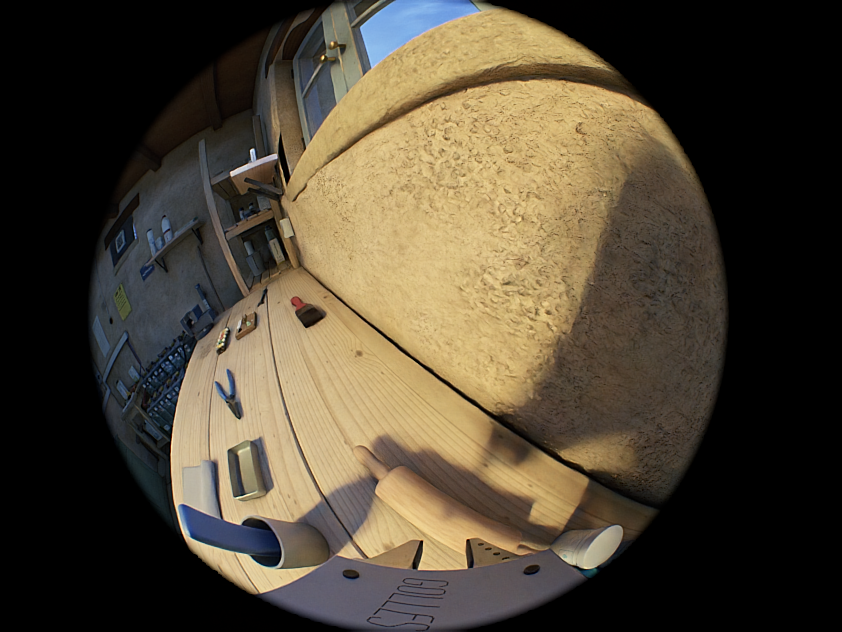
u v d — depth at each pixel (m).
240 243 1.139
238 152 0.815
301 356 0.355
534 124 0.059
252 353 0.391
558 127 0.051
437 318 0.236
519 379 0.168
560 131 0.052
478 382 0.209
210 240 0.986
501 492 0.128
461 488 0.143
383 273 0.277
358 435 0.213
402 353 0.318
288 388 0.290
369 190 0.207
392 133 0.132
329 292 0.571
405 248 0.215
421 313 0.257
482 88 0.059
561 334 0.120
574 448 0.120
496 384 0.190
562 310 0.112
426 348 0.270
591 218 0.068
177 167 0.438
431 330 0.251
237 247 1.181
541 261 0.109
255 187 0.610
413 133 0.120
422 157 0.131
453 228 0.153
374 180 0.190
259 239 1.286
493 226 0.124
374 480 0.164
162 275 0.711
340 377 0.297
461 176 0.119
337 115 0.144
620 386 0.078
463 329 0.212
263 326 0.490
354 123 0.137
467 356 0.215
